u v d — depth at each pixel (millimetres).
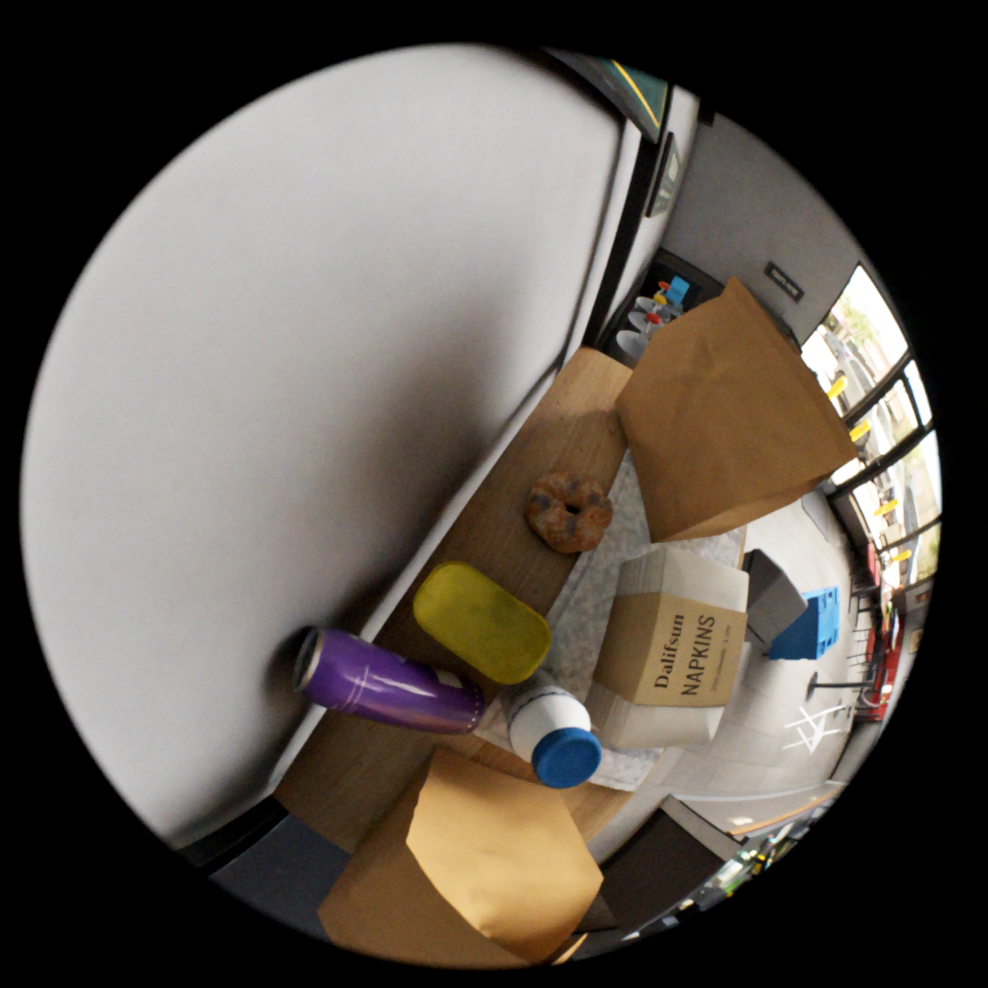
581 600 263
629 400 309
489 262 119
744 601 175
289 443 87
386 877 53
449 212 74
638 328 690
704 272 1325
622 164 122
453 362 158
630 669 179
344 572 177
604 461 321
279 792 166
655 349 234
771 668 1184
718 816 482
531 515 281
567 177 99
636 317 703
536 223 122
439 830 99
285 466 90
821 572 1411
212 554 71
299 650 163
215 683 84
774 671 1168
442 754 202
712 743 1048
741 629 165
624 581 254
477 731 219
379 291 80
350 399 104
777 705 1033
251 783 140
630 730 146
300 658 157
